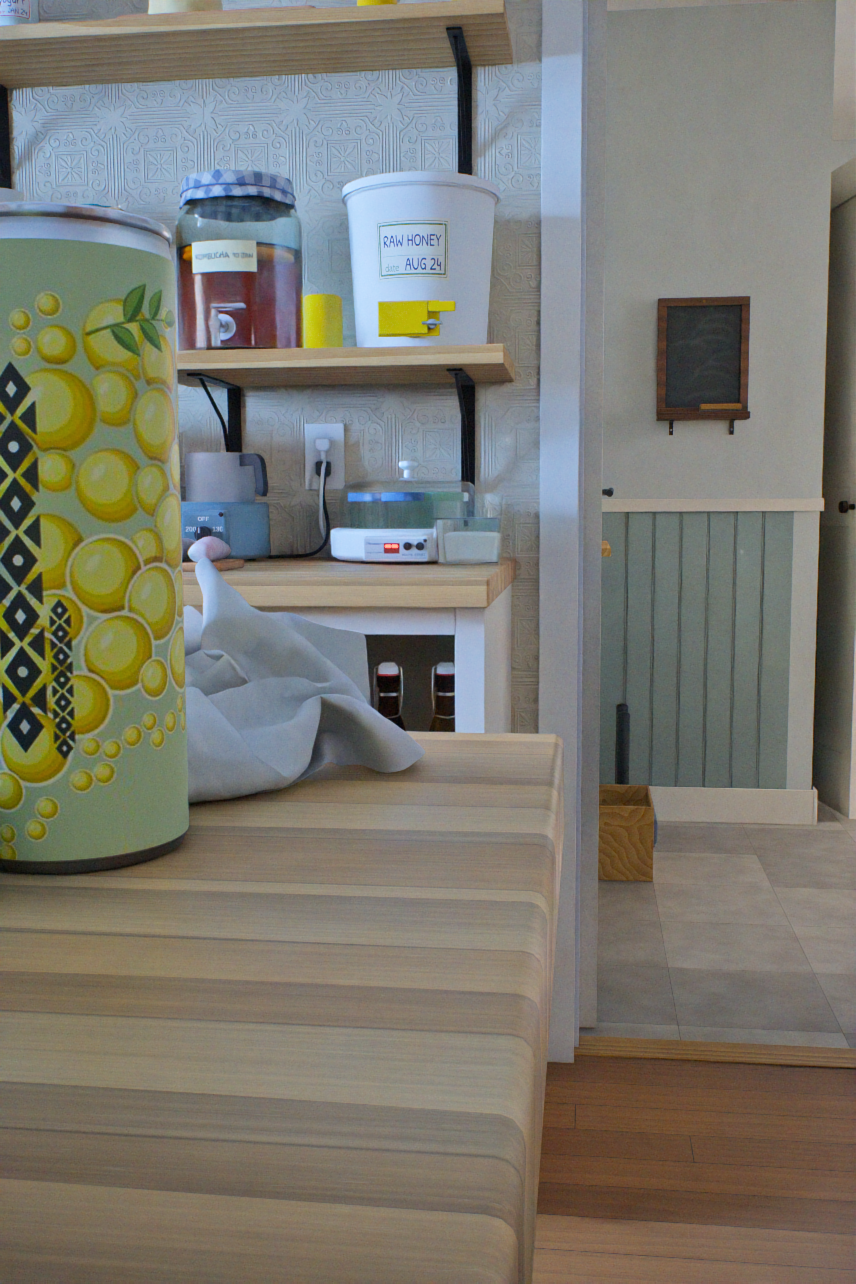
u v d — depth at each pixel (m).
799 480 3.786
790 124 3.678
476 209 1.896
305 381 2.103
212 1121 0.182
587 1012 2.364
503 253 2.109
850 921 2.988
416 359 1.863
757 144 3.696
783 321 3.741
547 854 0.324
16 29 1.948
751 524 3.817
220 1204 0.160
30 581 0.294
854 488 3.838
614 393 3.825
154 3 1.981
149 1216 0.157
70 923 0.268
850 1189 1.820
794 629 3.836
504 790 0.392
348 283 2.146
